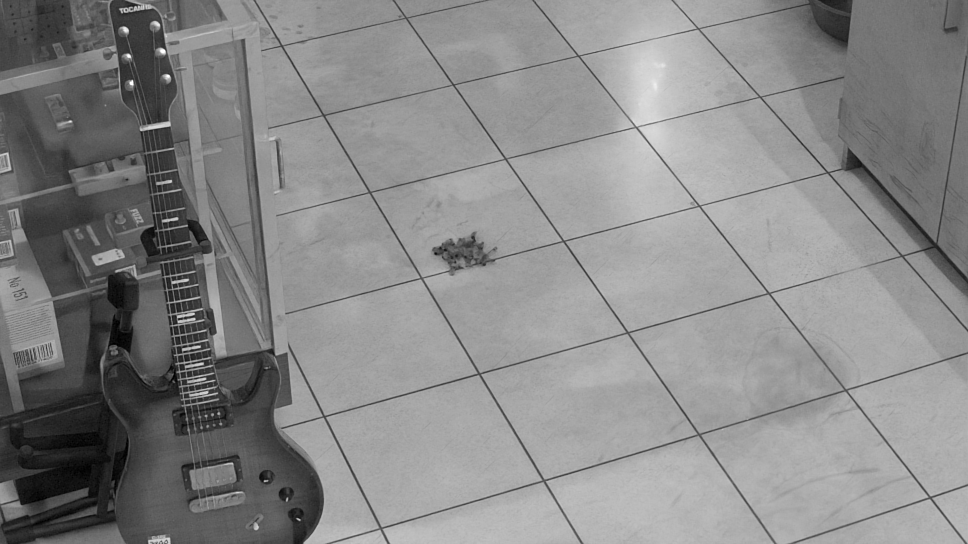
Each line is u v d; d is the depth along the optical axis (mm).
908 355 3858
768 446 3674
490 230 4169
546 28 4755
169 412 3075
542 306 3983
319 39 4730
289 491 3183
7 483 3620
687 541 3497
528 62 4645
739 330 3921
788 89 4552
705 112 4485
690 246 4122
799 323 3934
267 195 3347
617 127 4444
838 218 4188
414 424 3731
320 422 3737
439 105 4516
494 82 4583
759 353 3869
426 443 3692
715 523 3528
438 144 4402
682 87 4561
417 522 3540
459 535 3515
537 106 4509
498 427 3722
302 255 4114
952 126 3807
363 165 4347
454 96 4542
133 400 3051
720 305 3979
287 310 3983
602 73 4607
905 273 4048
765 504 3562
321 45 4711
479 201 4245
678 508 3558
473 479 3620
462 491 3597
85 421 3489
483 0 4854
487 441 3694
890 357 3855
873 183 4279
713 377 3819
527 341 3904
